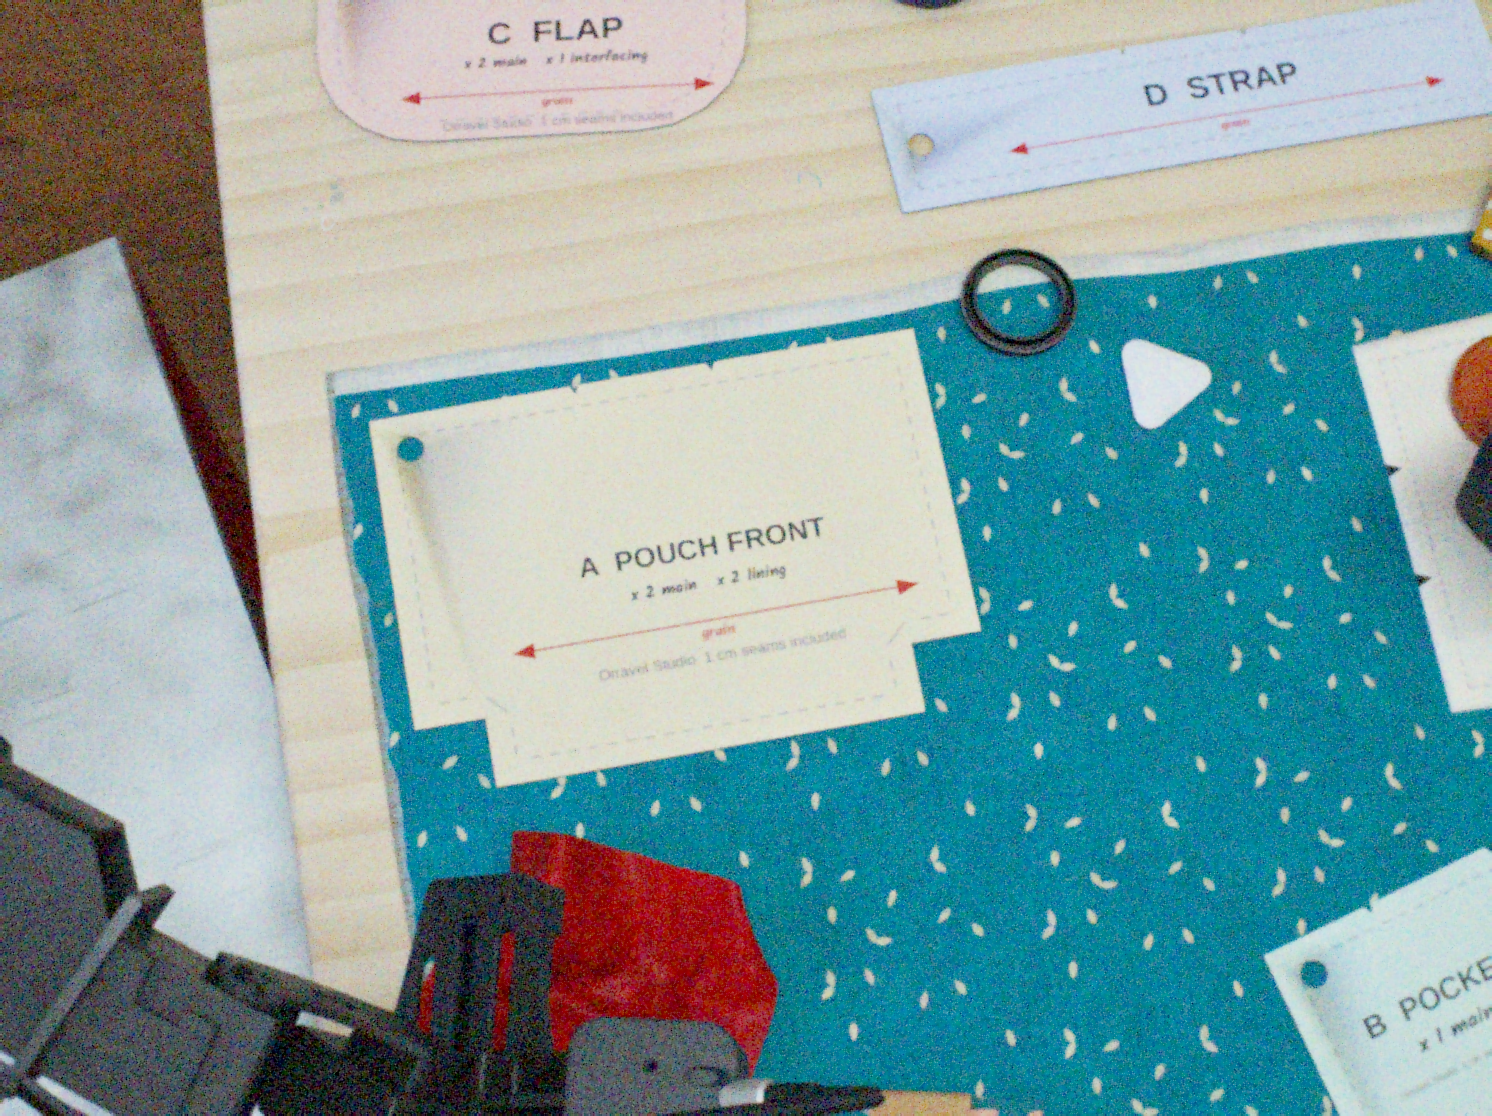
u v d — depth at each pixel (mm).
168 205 2131
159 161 2145
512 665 1052
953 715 1047
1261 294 1107
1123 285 1109
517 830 1032
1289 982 1008
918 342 1100
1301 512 1075
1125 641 1056
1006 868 1026
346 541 1072
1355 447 1084
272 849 1086
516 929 751
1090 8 1155
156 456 1144
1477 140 1133
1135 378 1089
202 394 2075
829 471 1079
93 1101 643
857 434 1085
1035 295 1107
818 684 1049
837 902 1022
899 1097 981
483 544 1069
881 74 1143
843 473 1079
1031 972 1012
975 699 1049
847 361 1095
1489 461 979
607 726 1044
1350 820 1031
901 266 1112
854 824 1032
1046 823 1032
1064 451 1084
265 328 1104
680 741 1042
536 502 1075
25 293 1171
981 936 1017
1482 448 975
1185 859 1027
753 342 1100
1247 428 1087
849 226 1118
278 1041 657
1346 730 1044
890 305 1106
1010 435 1086
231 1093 646
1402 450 1083
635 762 1039
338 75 1143
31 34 2188
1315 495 1077
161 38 2184
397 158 1130
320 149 1132
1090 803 1034
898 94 1138
